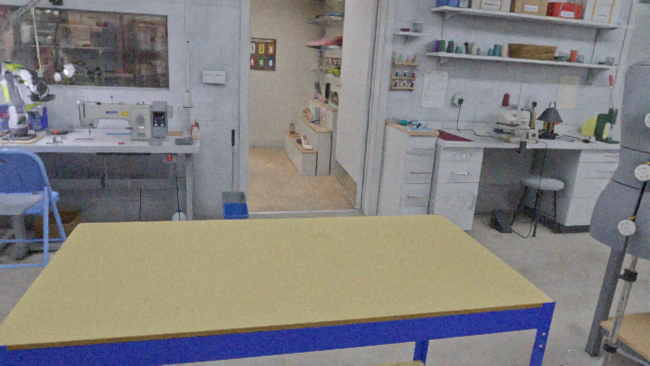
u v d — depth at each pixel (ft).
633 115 4.614
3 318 7.291
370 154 12.679
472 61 12.351
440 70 12.155
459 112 12.459
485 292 3.589
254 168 17.382
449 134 11.788
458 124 12.726
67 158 10.579
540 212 13.348
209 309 3.123
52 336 2.723
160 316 3.004
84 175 10.779
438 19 11.791
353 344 3.181
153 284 3.395
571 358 7.215
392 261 4.033
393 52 11.739
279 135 21.106
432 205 11.289
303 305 3.249
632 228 4.651
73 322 2.874
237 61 10.889
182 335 2.862
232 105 11.155
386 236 4.581
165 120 9.466
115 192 11.063
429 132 10.830
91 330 2.808
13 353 2.640
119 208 11.195
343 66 15.280
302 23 19.937
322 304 3.277
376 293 3.475
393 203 11.712
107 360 2.789
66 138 9.332
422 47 11.901
